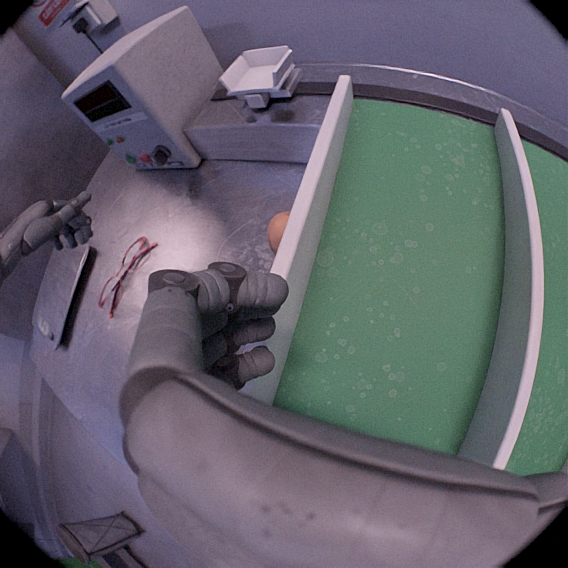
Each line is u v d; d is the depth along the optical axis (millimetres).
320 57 402
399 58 342
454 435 148
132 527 829
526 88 236
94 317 372
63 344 379
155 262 368
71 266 409
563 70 123
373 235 205
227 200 368
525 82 226
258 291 85
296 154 339
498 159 183
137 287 363
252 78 292
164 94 290
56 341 364
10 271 167
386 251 199
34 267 571
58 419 1272
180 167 417
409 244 195
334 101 203
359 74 296
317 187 181
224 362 118
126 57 207
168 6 302
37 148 475
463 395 155
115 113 291
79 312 388
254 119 307
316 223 198
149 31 214
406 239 196
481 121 225
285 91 290
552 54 115
